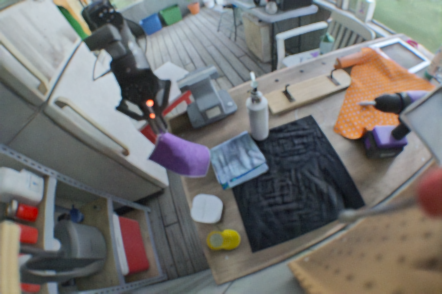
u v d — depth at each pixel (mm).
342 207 392
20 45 362
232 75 2028
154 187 1327
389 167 400
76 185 790
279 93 586
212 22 2968
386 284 53
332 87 550
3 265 64
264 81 654
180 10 3488
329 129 502
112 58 259
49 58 523
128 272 913
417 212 101
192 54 2484
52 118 554
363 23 900
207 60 2305
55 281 209
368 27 882
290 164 480
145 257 1148
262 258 386
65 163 759
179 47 2713
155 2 3120
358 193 396
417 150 390
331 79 565
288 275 238
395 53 591
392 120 446
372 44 646
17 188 471
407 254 62
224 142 564
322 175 444
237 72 2034
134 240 1143
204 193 500
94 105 802
